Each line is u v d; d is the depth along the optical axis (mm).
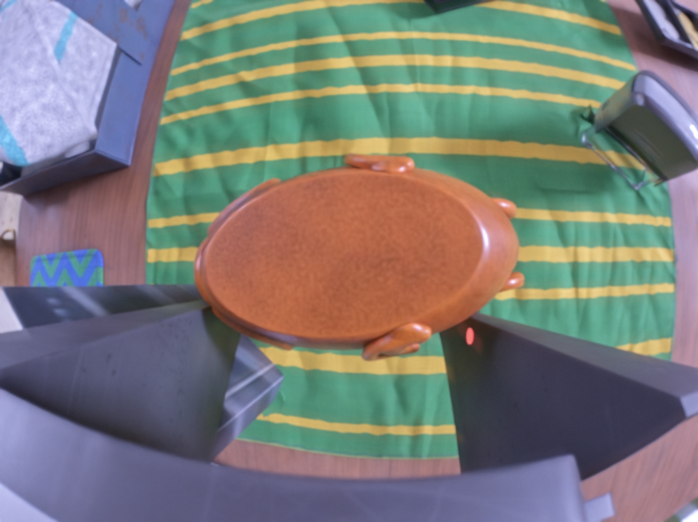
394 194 65
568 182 222
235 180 256
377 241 66
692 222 201
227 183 256
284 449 251
